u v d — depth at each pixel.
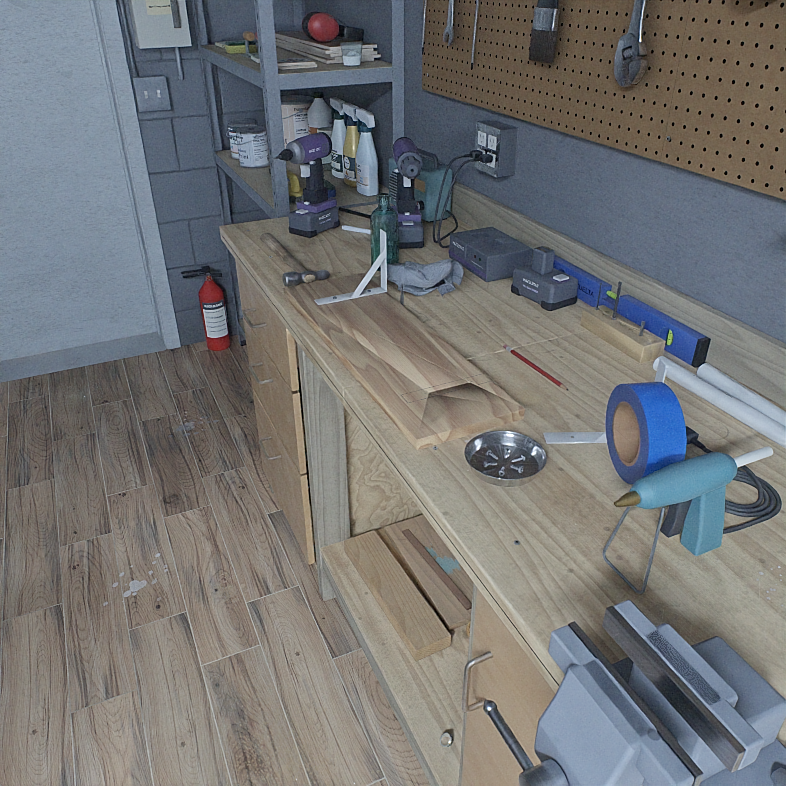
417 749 1.396
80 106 2.746
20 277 2.954
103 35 2.519
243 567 2.031
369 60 2.121
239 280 1.879
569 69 1.351
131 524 2.192
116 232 3.027
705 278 1.195
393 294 1.469
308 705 1.652
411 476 0.949
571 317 1.367
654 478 0.727
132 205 2.971
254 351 1.912
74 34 2.626
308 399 1.575
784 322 1.075
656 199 1.256
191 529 2.170
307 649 1.787
